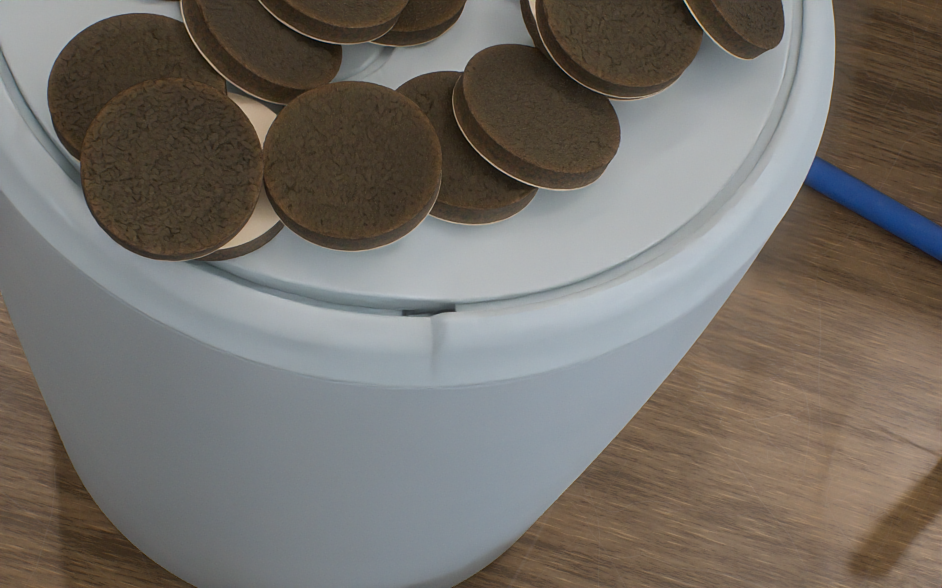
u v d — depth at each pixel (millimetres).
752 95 572
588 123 550
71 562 767
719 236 553
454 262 536
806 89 575
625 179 556
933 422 813
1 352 788
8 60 548
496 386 544
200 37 533
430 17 561
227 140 523
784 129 568
